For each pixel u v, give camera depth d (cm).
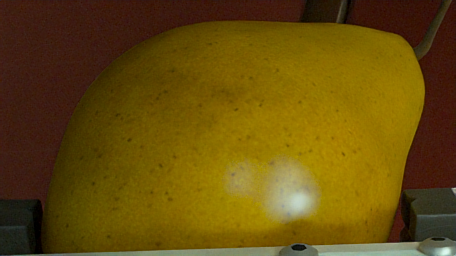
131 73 18.5
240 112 17.7
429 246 15.5
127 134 17.9
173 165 17.5
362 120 19.0
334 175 18.2
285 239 17.8
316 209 18.0
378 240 19.5
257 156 17.6
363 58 20.2
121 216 17.7
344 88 19.1
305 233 18.0
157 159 17.6
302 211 17.8
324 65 19.2
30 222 18.8
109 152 17.9
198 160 17.5
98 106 18.5
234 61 18.3
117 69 18.9
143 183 17.6
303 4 94.0
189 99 17.8
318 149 18.0
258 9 89.2
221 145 17.5
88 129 18.4
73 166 18.4
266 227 17.7
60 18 73.6
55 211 18.5
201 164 17.5
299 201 17.8
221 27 19.3
